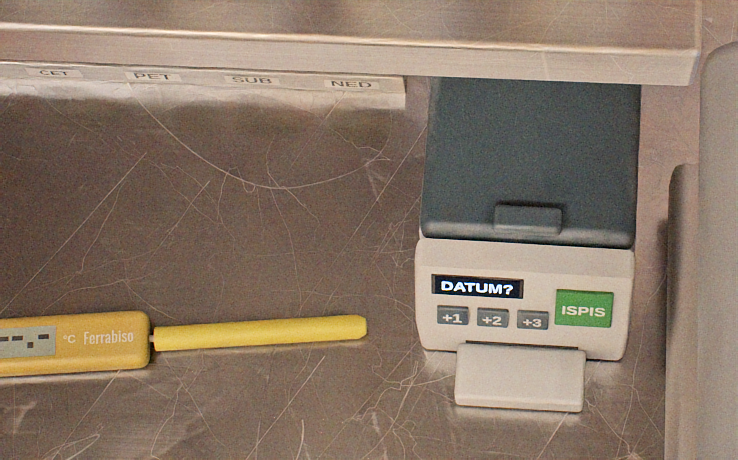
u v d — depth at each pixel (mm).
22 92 1216
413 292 1169
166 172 1197
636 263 1175
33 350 1136
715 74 924
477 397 1117
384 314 1164
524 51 644
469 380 1120
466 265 1061
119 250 1179
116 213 1188
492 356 1125
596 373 1150
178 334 1144
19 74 1212
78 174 1197
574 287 1066
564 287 1067
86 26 646
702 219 910
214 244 1180
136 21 646
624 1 648
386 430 1139
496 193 1067
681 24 645
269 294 1169
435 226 1062
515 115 1084
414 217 1186
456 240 1066
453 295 1077
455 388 1120
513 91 1089
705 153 919
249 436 1138
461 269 1061
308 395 1146
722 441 856
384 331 1160
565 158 1074
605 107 1085
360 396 1146
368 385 1148
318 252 1178
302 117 1210
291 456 1134
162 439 1137
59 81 1219
